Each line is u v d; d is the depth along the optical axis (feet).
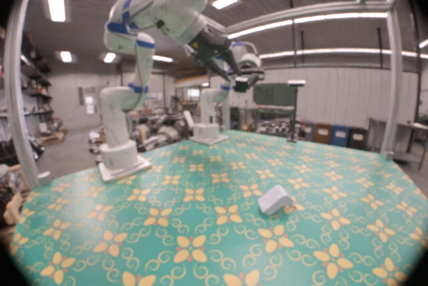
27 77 9.526
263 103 13.607
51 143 11.405
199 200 1.052
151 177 1.373
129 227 0.739
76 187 1.050
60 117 18.729
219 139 2.557
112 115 1.283
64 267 0.358
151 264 0.526
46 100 16.245
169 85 38.486
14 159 4.490
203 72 47.780
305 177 1.285
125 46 1.115
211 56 0.933
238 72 1.038
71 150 9.962
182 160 1.804
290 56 29.429
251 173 1.447
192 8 0.703
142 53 1.323
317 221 0.740
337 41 17.166
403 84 5.513
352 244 0.505
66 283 0.289
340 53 21.917
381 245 0.413
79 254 0.465
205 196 1.101
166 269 0.511
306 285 0.385
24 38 5.568
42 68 13.384
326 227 0.676
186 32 0.752
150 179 1.334
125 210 0.883
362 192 0.898
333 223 0.690
